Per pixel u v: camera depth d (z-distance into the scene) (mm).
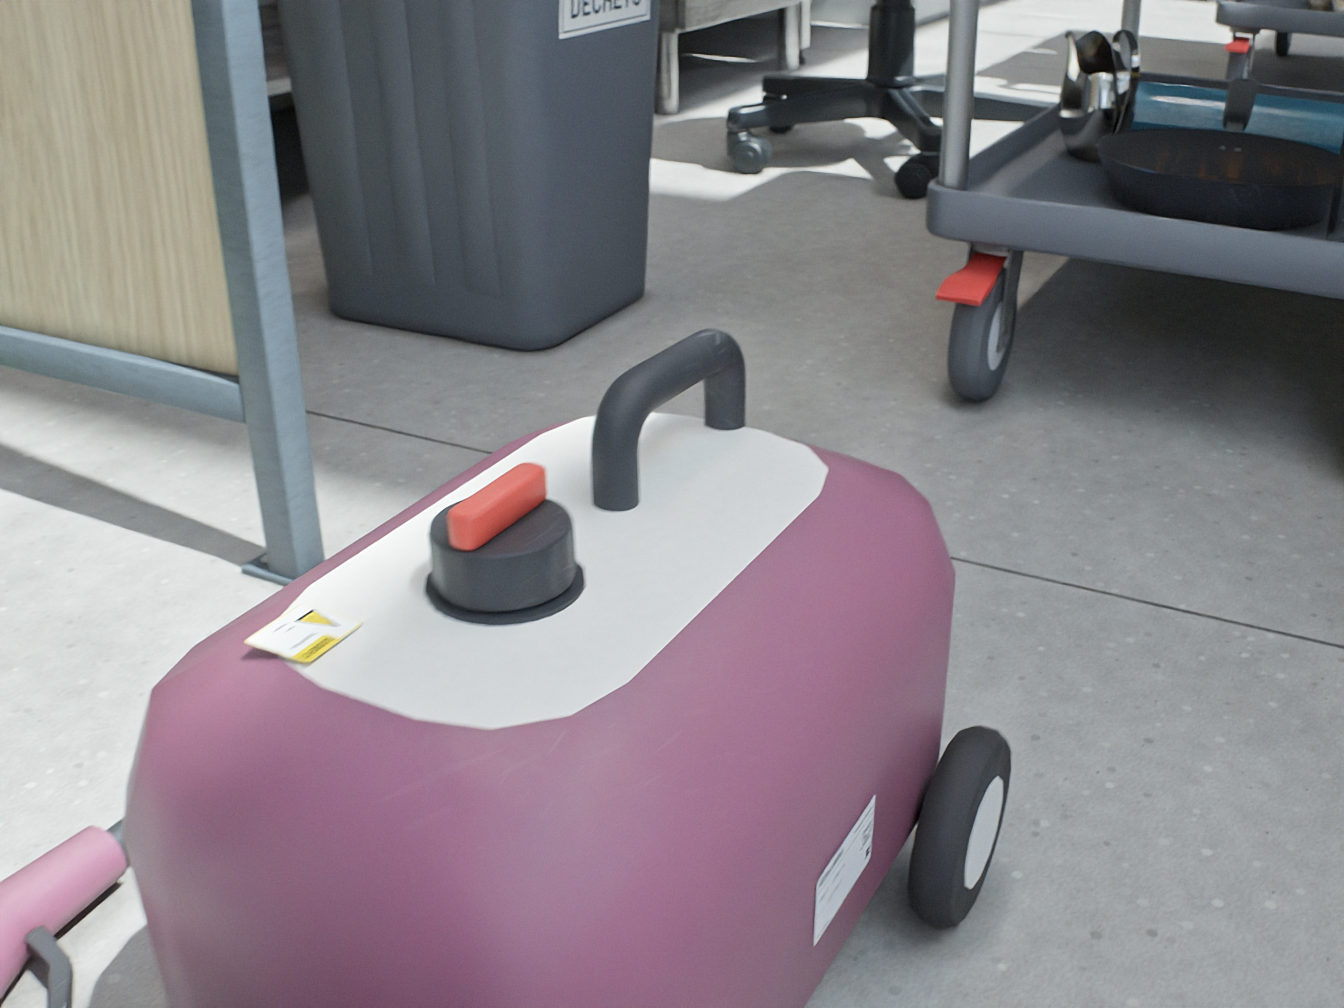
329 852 437
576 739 449
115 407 1303
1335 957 665
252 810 450
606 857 424
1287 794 782
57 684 884
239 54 839
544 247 1373
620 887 424
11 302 1043
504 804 431
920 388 1335
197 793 461
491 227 1367
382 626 499
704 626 509
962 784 646
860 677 554
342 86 1375
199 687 492
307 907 445
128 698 871
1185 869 727
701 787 454
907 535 609
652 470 617
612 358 1408
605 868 422
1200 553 1040
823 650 530
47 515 1101
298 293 1607
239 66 841
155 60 875
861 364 1392
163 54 870
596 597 516
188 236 923
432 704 459
